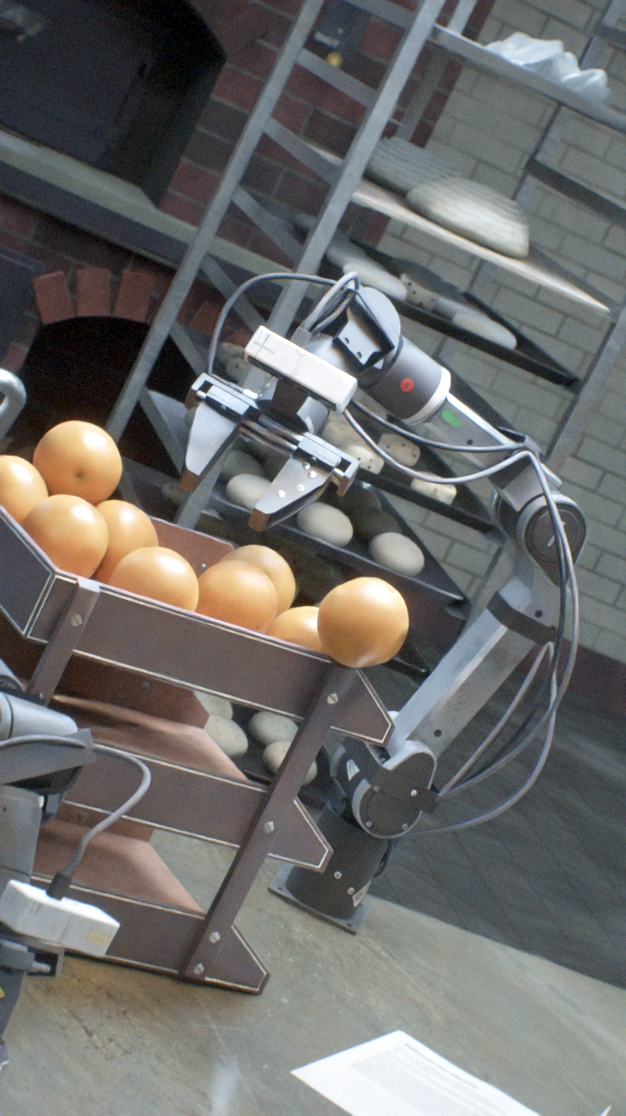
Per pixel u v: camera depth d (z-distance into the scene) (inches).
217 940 80.73
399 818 91.58
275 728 152.48
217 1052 77.17
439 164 150.71
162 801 78.20
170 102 235.59
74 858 66.17
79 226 223.53
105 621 74.87
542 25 292.38
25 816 68.24
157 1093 72.56
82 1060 72.35
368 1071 81.09
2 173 220.52
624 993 100.49
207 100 224.60
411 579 142.61
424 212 140.94
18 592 74.97
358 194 135.52
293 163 227.44
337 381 81.46
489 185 296.83
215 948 80.86
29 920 65.27
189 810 78.76
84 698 86.95
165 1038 76.39
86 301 227.06
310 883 92.58
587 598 314.87
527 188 161.72
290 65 156.53
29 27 229.75
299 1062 79.30
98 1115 69.57
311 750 79.42
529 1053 89.32
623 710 320.40
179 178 225.89
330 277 136.84
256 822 79.70
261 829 79.80
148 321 228.80
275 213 158.70
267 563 84.96
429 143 293.98
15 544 75.95
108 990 77.81
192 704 89.29
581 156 297.90
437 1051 85.50
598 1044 93.48
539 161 160.09
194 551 86.90
